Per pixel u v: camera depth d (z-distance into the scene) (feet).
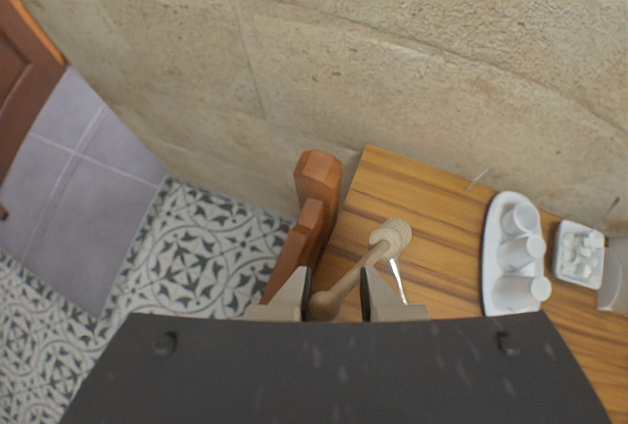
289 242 1.235
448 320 0.302
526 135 1.250
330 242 1.529
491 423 0.197
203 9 1.261
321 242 2.018
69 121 4.464
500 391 0.221
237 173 3.151
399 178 1.617
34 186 4.139
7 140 4.060
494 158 1.487
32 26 3.844
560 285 1.426
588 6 0.649
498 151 1.427
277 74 1.536
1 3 2.965
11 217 3.997
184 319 0.315
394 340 0.285
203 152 2.953
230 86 1.775
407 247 1.512
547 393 0.209
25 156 4.314
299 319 0.364
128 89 2.252
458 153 1.575
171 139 2.939
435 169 1.628
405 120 1.509
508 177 1.575
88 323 3.805
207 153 2.938
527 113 1.141
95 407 0.211
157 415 0.213
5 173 4.188
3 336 3.699
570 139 1.142
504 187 1.672
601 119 0.973
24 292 3.923
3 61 3.486
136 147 4.257
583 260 1.338
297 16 1.158
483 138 1.391
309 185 1.240
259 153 2.514
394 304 0.392
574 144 1.153
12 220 3.981
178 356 0.270
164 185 4.143
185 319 0.315
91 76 2.249
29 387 3.478
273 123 2.008
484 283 1.379
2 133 3.920
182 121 2.467
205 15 1.294
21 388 3.462
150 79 2.005
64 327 3.780
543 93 1.021
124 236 3.873
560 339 0.258
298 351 0.278
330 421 0.214
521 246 1.282
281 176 2.797
